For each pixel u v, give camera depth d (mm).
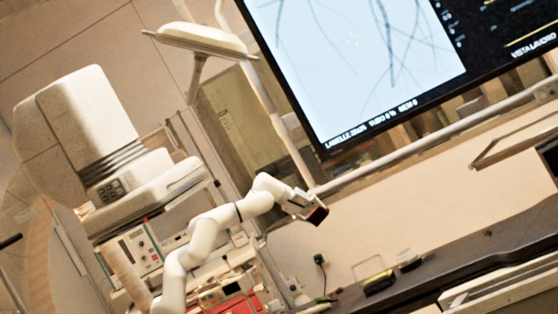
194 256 4672
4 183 7918
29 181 5379
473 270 4532
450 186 7033
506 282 4369
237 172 7618
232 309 6947
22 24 7870
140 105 7693
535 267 4335
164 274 4715
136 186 5118
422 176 7083
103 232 5173
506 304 4258
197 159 5334
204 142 7586
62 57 7821
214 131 7596
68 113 5148
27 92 8001
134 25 7551
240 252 7051
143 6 7489
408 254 4901
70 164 5219
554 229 4339
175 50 7487
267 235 7332
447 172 7016
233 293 5462
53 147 5225
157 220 7881
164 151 5315
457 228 7087
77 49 7760
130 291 5739
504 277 4391
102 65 7720
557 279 4160
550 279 4170
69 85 5139
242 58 4114
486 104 4945
